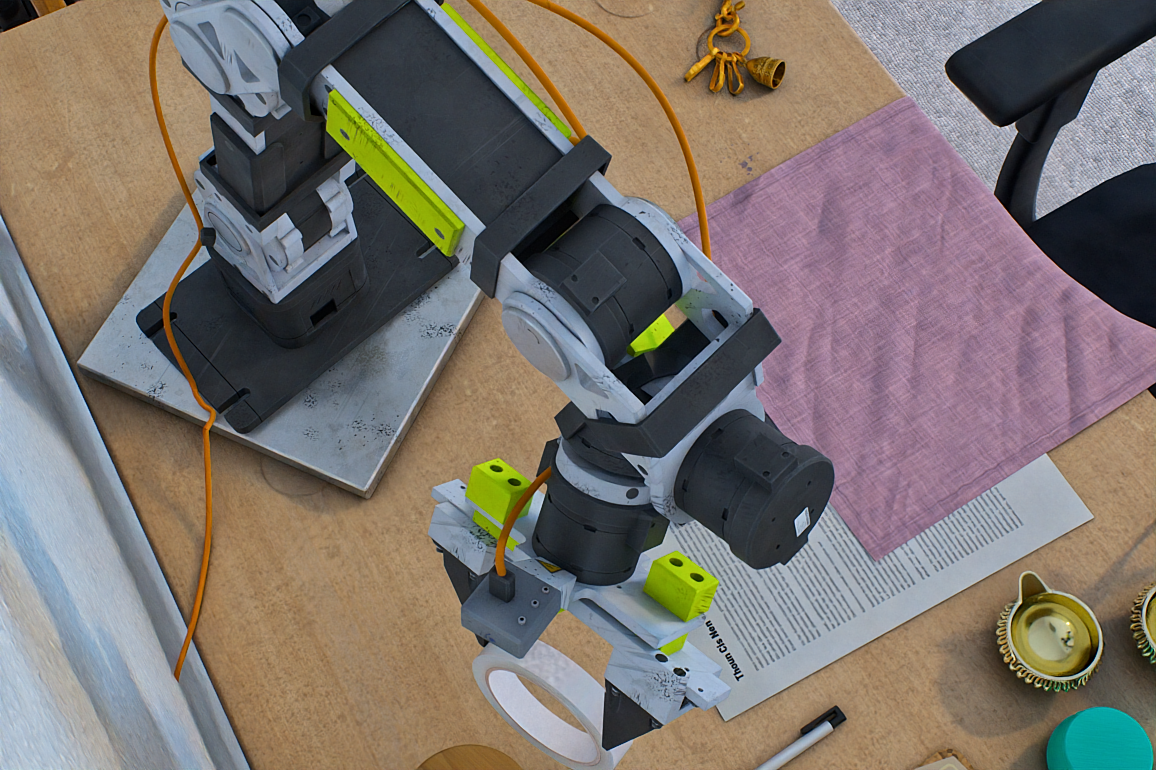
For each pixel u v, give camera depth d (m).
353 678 0.994
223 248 1.015
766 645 0.997
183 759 0.866
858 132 1.179
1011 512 1.036
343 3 0.736
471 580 0.831
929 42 2.155
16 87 1.219
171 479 1.061
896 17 2.177
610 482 0.732
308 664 0.999
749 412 0.708
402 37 0.667
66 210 1.164
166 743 0.835
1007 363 1.086
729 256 1.131
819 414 1.070
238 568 1.030
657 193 1.161
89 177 1.178
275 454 1.055
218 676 0.996
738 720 0.976
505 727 0.977
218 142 0.840
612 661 0.760
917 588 1.012
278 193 0.881
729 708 0.978
